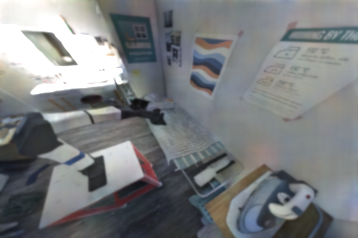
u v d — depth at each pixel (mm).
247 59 408
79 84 1672
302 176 422
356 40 216
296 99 332
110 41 1341
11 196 963
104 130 1748
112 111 388
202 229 856
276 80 355
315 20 249
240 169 751
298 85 316
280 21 296
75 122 312
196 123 838
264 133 480
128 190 853
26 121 261
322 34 247
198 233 836
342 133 288
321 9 237
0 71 1376
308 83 297
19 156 1273
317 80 282
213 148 657
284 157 450
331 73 259
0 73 1389
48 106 1942
